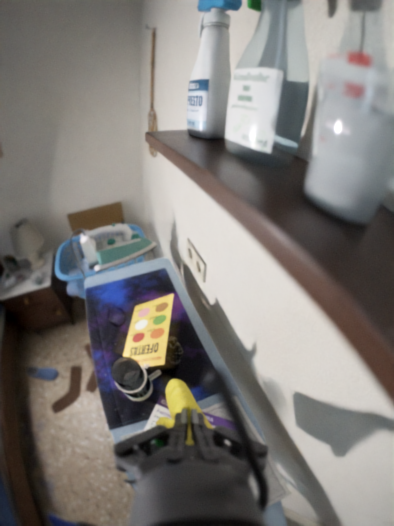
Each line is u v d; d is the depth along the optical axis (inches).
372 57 3.76
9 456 19.68
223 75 7.91
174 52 17.15
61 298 50.45
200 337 23.50
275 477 12.69
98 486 28.06
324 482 11.60
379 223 4.88
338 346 10.11
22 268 45.58
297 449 15.44
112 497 26.76
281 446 18.42
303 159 9.08
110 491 27.81
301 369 13.56
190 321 24.91
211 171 6.07
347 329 2.86
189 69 15.82
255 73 5.09
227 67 7.72
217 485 2.81
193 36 12.84
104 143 41.66
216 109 9.10
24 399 38.86
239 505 2.31
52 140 34.95
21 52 17.02
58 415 38.72
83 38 21.98
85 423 39.07
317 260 3.35
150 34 21.75
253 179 5.85
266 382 18.88
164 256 49.18
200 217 23.74
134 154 46.93
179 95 19.67
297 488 16.17
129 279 28.93
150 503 2.31
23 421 34.35
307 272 3.48
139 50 29.24
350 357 9.36
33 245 41.05
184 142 9.24
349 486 8.71
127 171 49.15
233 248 18.75
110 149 43.34
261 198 4.90
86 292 26.54
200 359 21.54
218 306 25.68
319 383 11.94
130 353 20.67
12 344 40.88
